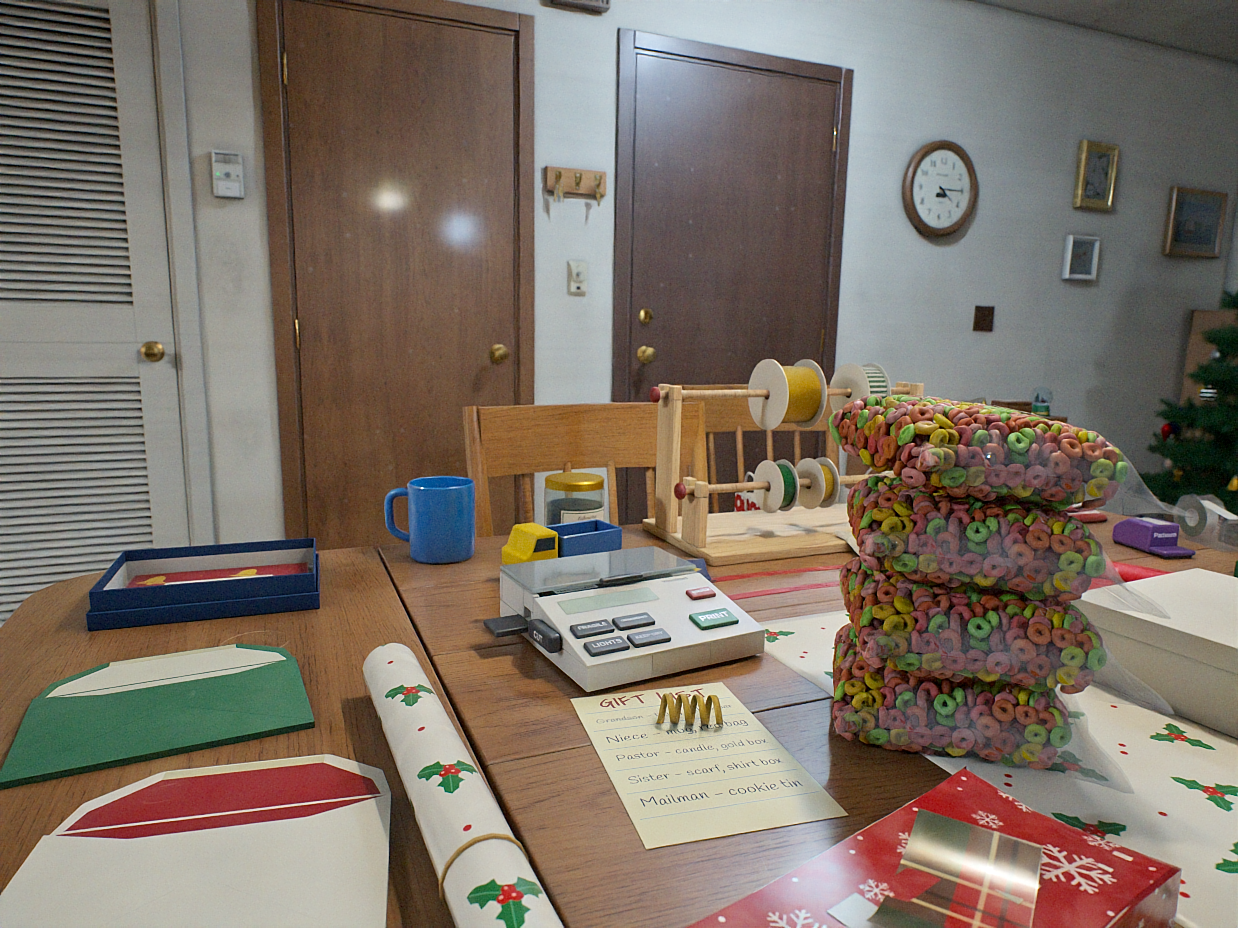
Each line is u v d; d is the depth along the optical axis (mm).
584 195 2889
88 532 2465
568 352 2963
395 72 2581
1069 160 3770
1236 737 582
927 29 3343
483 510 1149
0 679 646
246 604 791
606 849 446
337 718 590
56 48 2237
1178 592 698
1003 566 504
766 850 448
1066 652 497
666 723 589
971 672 517
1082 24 3634
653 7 2875
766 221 3196
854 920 324
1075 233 3861
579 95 2823
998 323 3764
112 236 2360
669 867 432
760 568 985
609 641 653
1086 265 3909
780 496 1046
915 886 345
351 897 398
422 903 402
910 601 532
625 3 2833
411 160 2643
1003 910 332
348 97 2540
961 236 3593
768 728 586
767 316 3269
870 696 546
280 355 2574
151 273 2411
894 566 520
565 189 2841
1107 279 3998
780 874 428
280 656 696
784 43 3099
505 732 573
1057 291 3878
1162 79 3919
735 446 3312
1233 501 3301
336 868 419
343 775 513
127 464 2472
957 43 3413
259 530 2648
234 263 2492
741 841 455
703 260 3116
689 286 3111
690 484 1034
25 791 493
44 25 2221
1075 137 3761
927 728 532
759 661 705
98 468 2462
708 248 3116
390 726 517
